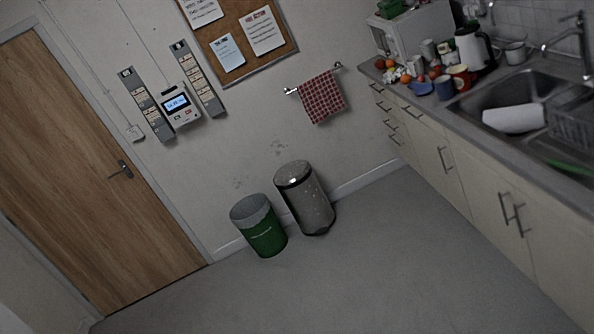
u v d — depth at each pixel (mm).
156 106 2783
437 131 2134
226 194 3186
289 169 2991
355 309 2405
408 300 2301
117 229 3132
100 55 2635
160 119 2806
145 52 2678
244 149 3069
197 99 2859
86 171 2913
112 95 2744
